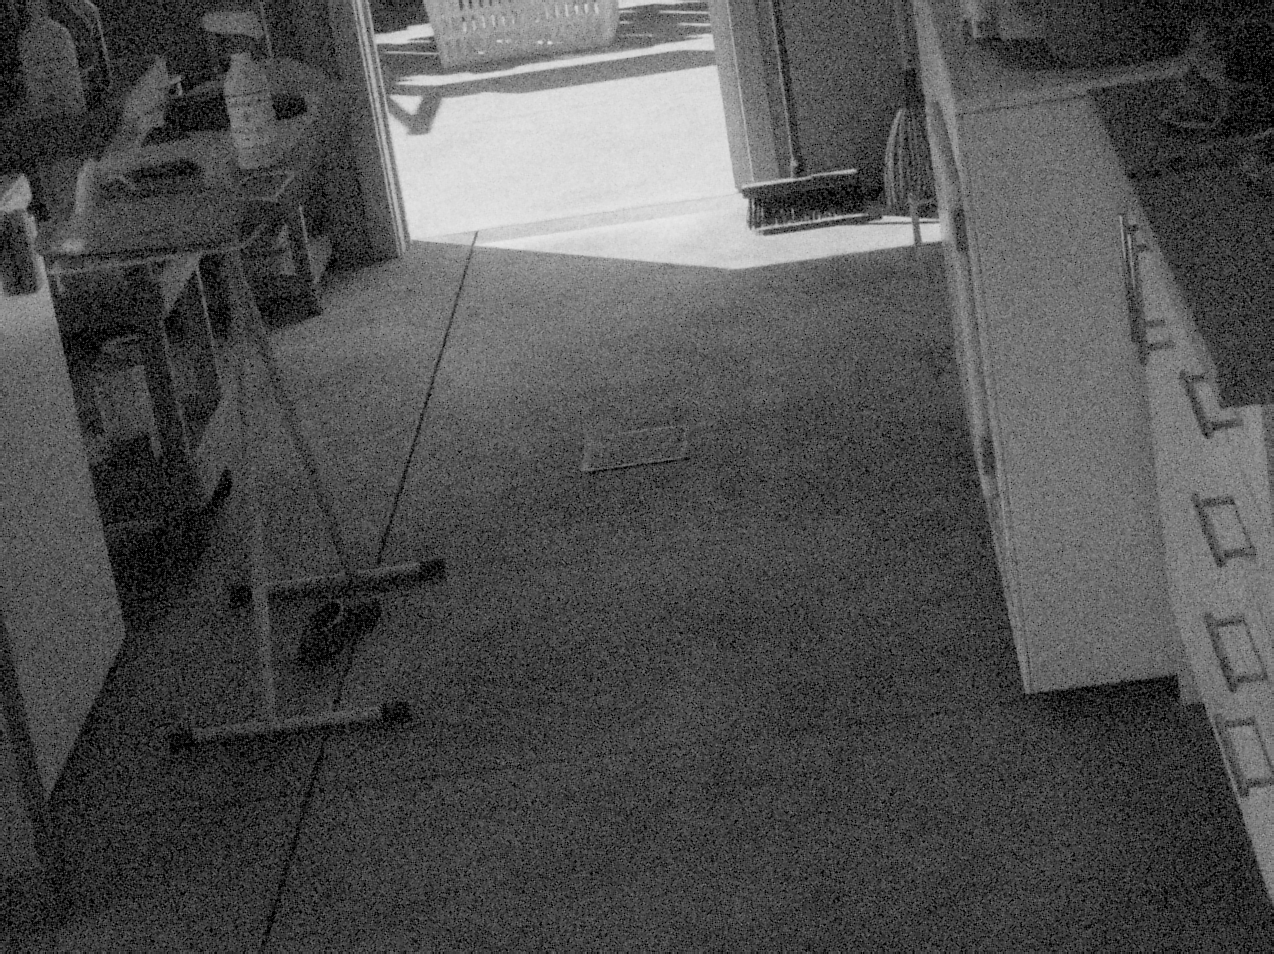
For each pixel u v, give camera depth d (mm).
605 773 4704
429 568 5589
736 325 6756
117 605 5399
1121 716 4616
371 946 4291
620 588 5406
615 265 7354
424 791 4742
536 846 4506
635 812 4561
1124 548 4583
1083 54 4438
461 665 5189
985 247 4443
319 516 6000
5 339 4926
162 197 4469
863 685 4863
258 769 4915
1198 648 4220
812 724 4756
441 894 4408
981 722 4670
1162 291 4046
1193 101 4054
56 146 5546
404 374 6790
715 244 7394
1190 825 4258
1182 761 4445
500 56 9775
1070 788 4419
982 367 4614
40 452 5041
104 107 5728
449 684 5121
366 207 7688
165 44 7586
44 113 5593
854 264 7058
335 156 7663
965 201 4424
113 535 6079
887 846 4337
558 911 4304
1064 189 4413
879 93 7573
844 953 4070
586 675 5068
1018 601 4615
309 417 6603
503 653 5210
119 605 5417
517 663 5160
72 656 5068
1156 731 4550
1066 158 4398
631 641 5174
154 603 5689
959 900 4158
